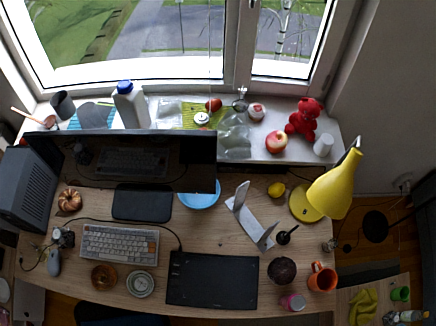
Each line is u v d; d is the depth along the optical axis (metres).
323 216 0.906
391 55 0.669
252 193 0.962
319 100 1.038
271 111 0.998
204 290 0.781
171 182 0.768
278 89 0.976
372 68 0.738
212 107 0.946
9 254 1.014
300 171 1.008
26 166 0.736
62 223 0.883
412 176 1.439
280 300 0.736
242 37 0.773
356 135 1.090
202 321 1.339
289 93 0.990
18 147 0.755
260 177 0.994
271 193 0.922
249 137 0.936
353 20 0.670
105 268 0.784
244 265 0.824
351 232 1.602
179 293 0.774
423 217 1.374
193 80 1.009
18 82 0.859
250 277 0.804
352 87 0.834
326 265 0.824
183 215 0.919
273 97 1.035
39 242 0.836
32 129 0.960
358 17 0.649
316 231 0.888
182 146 0.596
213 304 0.758
